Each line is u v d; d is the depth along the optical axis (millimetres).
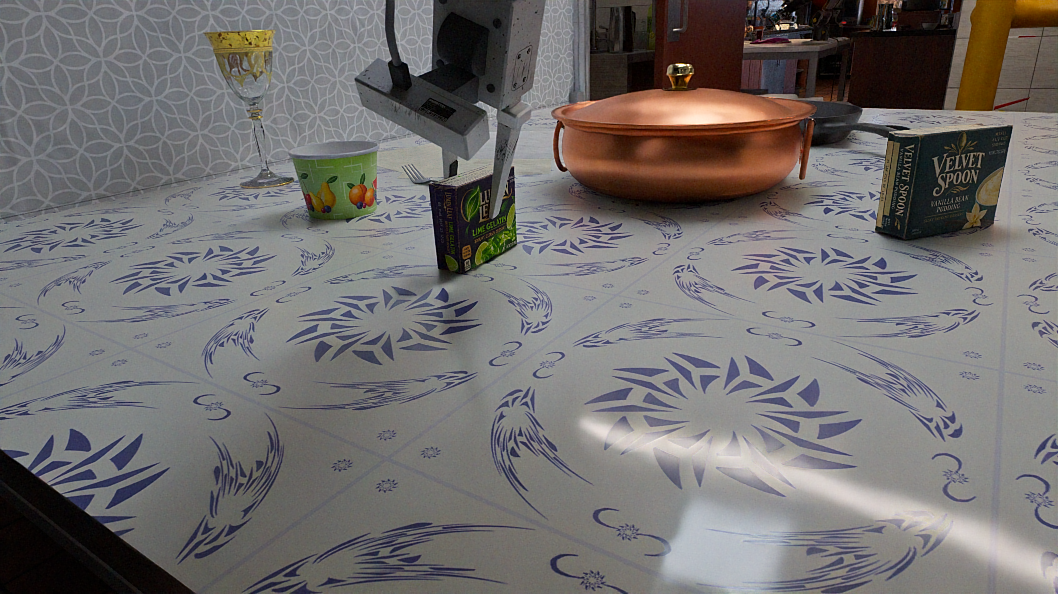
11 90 753
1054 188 723
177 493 293
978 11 1606
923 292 469
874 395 345
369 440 325
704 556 246
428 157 1051
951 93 2932
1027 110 2806
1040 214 634
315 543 260
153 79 876
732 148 671
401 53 1226
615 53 3104
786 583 232
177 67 899
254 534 266
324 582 241
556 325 442
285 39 1025
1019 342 393
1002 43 1601
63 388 387
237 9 954
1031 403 332
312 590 238
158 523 275
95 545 291
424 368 393
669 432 321
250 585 241
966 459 293
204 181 951
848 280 496
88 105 819
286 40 1027
